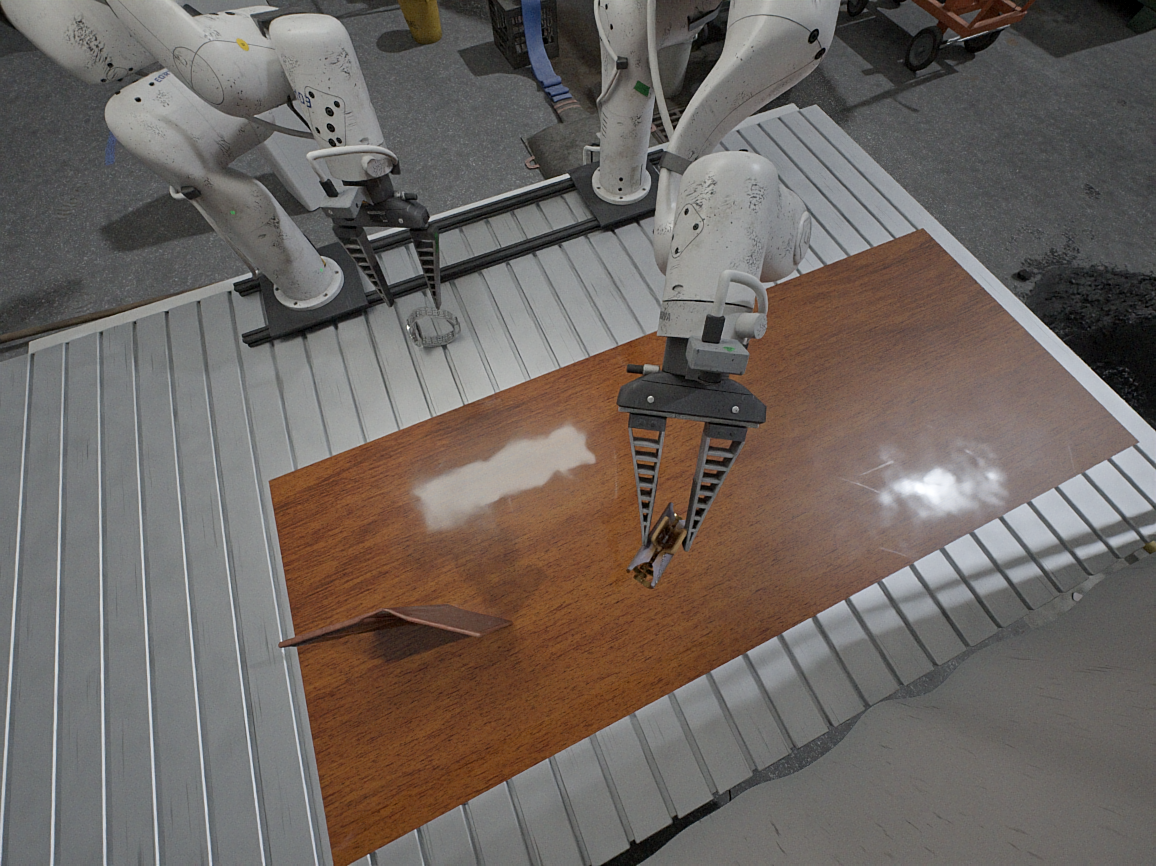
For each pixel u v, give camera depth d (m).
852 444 0.667
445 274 0.776
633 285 0.788
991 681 0.493
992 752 0.379
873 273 0.796
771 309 0.765
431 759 0.515
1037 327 0.749
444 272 0.776
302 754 0.522
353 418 0.688
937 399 0.696
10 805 0.506
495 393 0.703
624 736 0.523
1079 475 0.647
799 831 0.406
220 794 0.503
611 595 0.584
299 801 0.500
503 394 0.703
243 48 0.391
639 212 0.824
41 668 0.554
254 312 0.769
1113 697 0.386
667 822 0.492
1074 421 0.680
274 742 0.523
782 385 0.707
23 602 0.585
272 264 0.654
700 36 2.586
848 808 0.418
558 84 2.495
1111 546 0.608
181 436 0.677
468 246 0.842
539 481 0.646
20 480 0.651
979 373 0.714
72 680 0.549
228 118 0.506
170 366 0.731
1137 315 1.654
